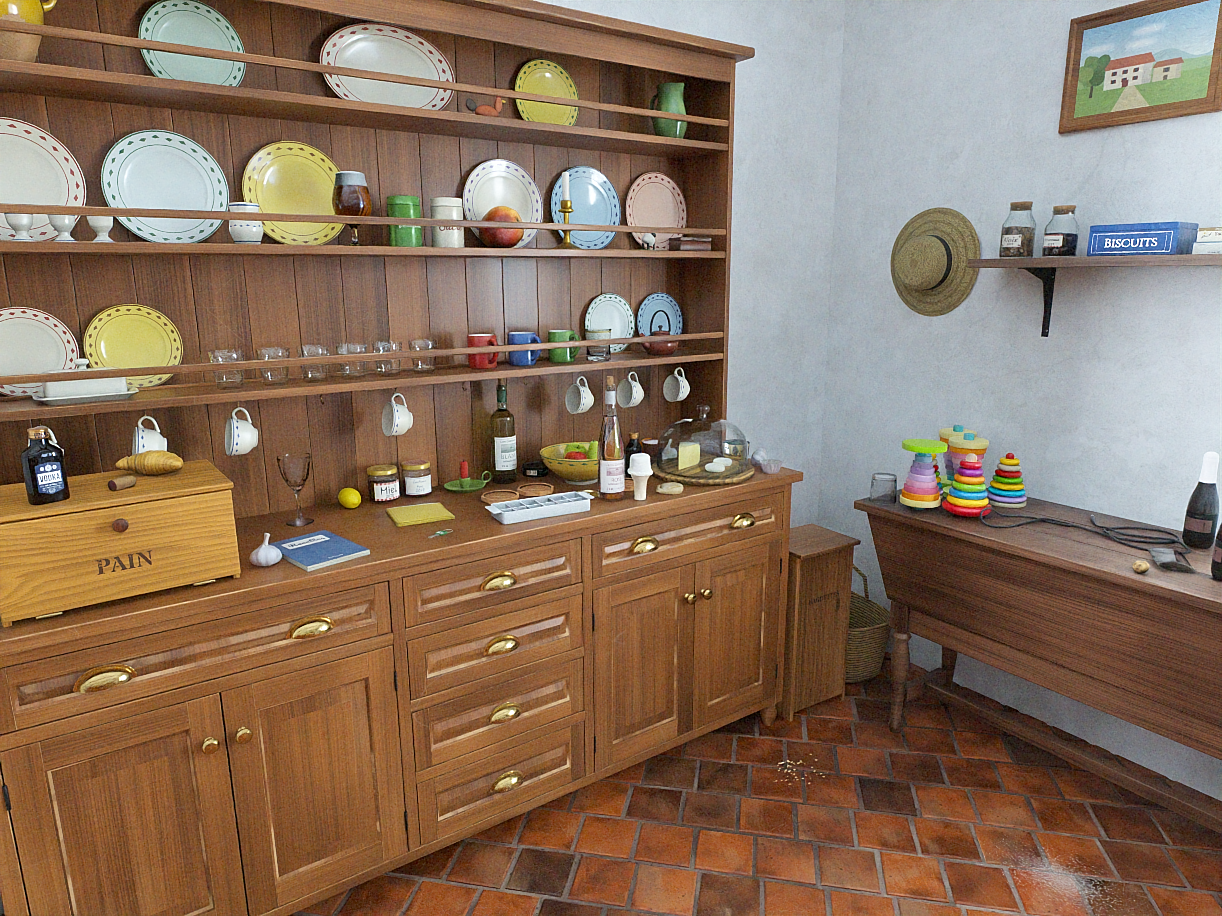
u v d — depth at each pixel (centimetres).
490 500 218.6
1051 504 250.4
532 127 211.5
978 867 207.1
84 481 162.8
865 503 252.8
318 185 203.3
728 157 251.4
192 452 198.7
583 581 212.8
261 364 183.4
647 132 258.9
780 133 293.8
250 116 192.6
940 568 238.8
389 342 222.4
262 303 201.8
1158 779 242.6
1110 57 229.3
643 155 259.6
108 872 157.8
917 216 286.0
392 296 220.6
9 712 143.3
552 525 200.9
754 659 259.6
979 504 233.8
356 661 179.8
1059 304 251.2
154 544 154.5
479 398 241.4
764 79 284.8
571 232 246.6
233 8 186.8
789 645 270.0
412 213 203.6
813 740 263.8
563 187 229.2
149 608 151.6
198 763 163.9
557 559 207.7
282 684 171.0
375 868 192.1
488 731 204.0
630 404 253.6
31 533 142.2
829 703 286.4
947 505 238.2
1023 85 251.4
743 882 202.4
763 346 308.4
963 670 296.9
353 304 214.9
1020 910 193.3
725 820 225.4
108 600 151.4
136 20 176.6
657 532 225.3
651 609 229.2
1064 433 255.2
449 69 215.4
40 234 171.2
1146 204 227.9
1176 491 231.3
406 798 193.5
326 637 174.8
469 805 205.5
